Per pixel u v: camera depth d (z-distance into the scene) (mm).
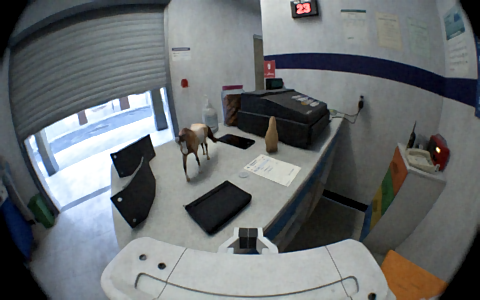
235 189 314
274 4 1019
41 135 1002
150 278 51
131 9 1024
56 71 546
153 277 52
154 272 56
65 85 703
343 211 1097
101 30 854
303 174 373
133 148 392
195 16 1741
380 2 410
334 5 687
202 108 2352
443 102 292
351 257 62
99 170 1801
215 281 59
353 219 977
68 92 759
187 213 269
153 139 3077
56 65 519
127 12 1002
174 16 1517
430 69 327
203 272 66
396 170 567
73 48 644
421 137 463
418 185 368
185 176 391
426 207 301
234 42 2443
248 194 298
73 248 428
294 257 78
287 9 967
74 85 802
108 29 919
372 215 734
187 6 1579
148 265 60
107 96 1186
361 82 808
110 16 861
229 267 72
